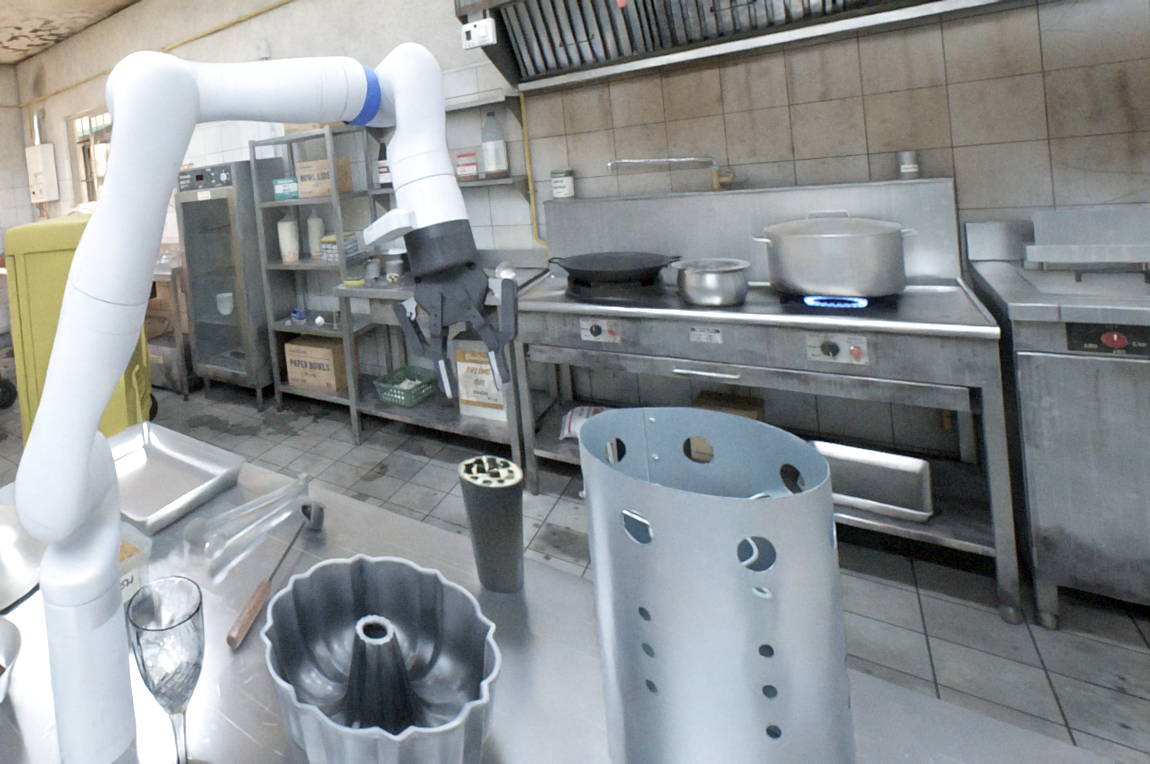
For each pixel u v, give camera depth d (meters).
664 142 2.649
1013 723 1.419
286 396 4.081
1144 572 1.523
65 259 3.133
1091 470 1.566
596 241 2.810
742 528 0.481
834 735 0.483
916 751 0.577
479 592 0.857
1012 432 1.732
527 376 2.566
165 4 4.956
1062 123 1.910
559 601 0.821
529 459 2.576
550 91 2.957
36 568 1.025
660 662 0.525
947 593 1.805
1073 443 1.582
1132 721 1.389
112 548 0.702
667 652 0.519
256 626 0.849
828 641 0.483
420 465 2.948
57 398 0.642
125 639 0.709
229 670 0.779
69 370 0.634
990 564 1.891
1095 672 1.512
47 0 4.856
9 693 0.789
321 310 4.019
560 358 2.447
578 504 2.473
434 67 0.697
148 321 5.528
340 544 1.007
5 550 1.029
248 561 0.995
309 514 1.082
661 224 2.625
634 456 0.659
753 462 0.603
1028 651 1.590
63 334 0.639
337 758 0.579
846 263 1.915
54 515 0.647
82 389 0.634
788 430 2.443
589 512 0.594
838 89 2.255
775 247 2.081
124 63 0.620
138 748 0.687
